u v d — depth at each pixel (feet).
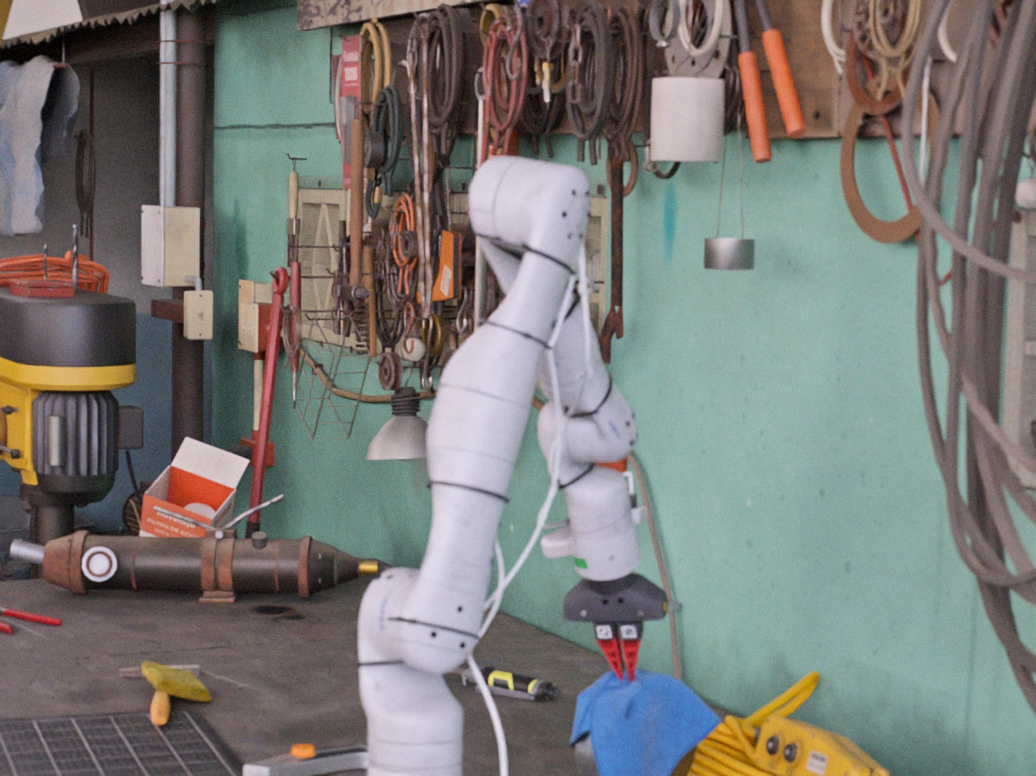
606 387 7.393
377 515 13.604
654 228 10.339
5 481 24.680
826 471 9.073
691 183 10.017
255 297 15.201
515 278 6.770
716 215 9.823
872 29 8.210
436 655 6.620
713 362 9.878
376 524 13.623
